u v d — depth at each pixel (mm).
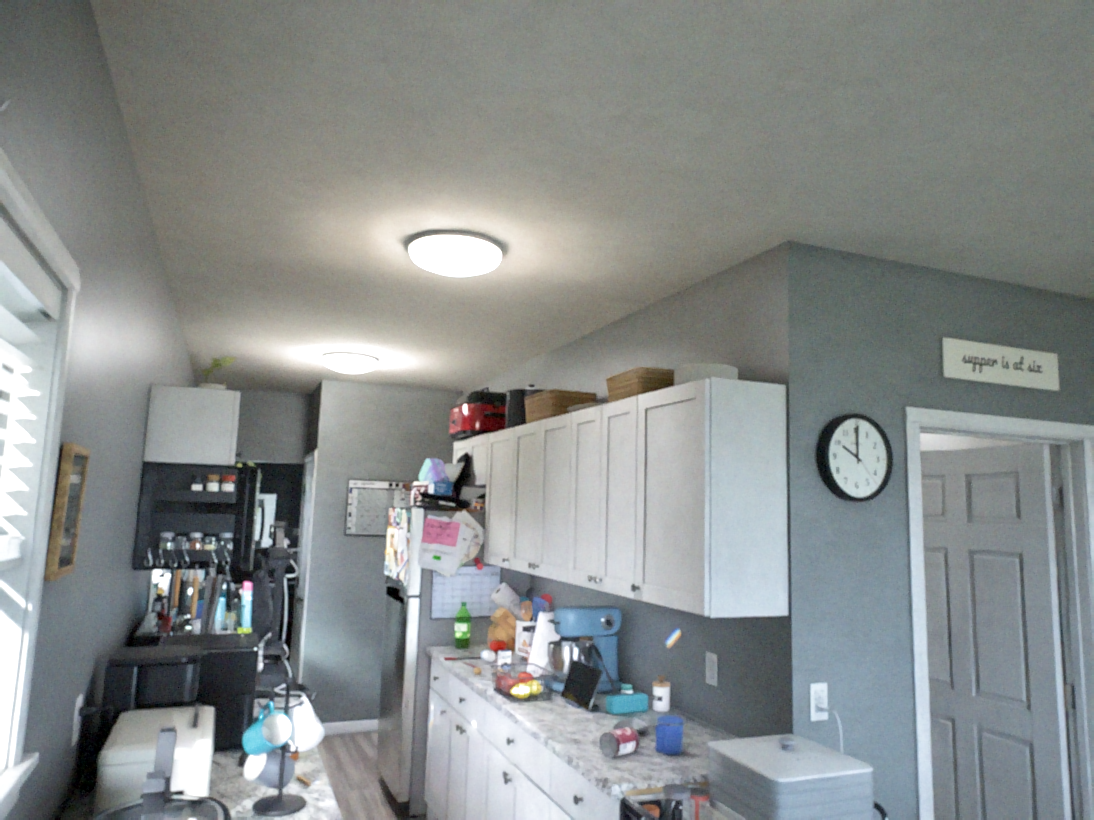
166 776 1548
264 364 5418
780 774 1996
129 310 2338
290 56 1672
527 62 1666
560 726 2810
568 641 3397
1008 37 1538
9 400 1405
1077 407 3161
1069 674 3118
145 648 2328
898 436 2781
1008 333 3056
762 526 2535
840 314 2740
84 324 1694
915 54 1600
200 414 3113
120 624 2761
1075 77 1669
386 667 4721
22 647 1378
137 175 2283
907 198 2310
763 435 2576
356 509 5966
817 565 2583
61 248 1367
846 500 2652
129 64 1725
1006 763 3290
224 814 1520
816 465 2627
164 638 2594
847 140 1967
